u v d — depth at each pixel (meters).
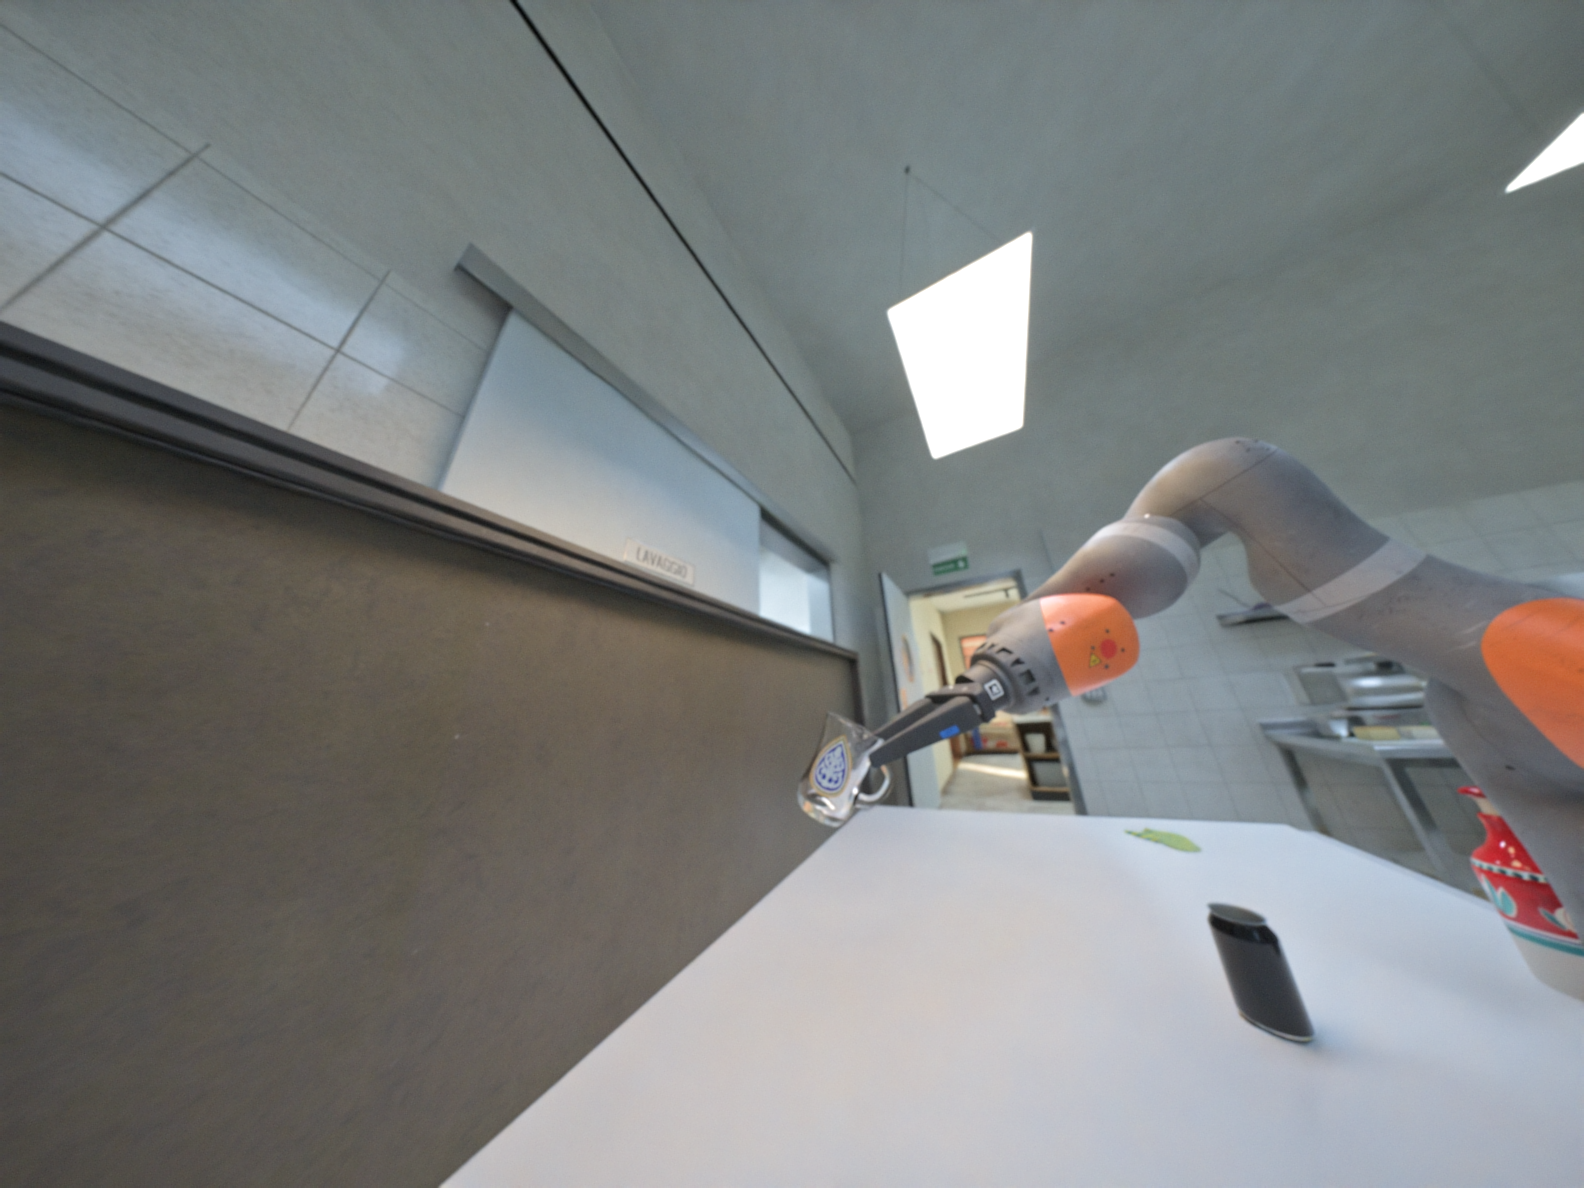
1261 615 1.805
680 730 0.672
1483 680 0.336
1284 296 2.288
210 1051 0.220
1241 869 0.735
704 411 1.497
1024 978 0.501
